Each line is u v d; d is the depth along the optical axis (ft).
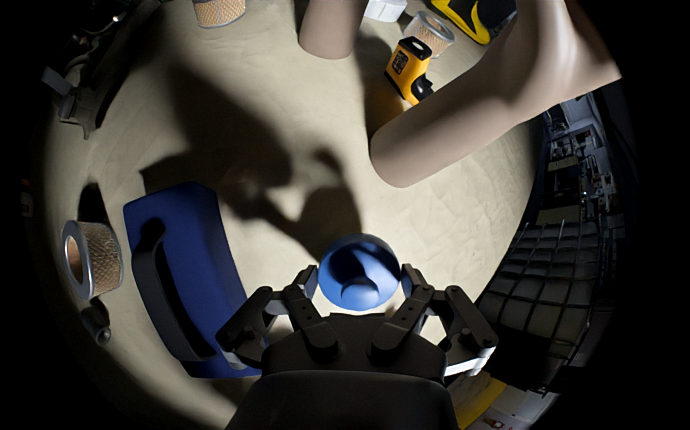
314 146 0.733
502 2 5.593
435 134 0.458
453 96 0.381
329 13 0.570
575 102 6.820
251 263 0.608
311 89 0.773
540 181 6.675
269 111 0.712
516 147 1.218
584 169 4.718
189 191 0.418
